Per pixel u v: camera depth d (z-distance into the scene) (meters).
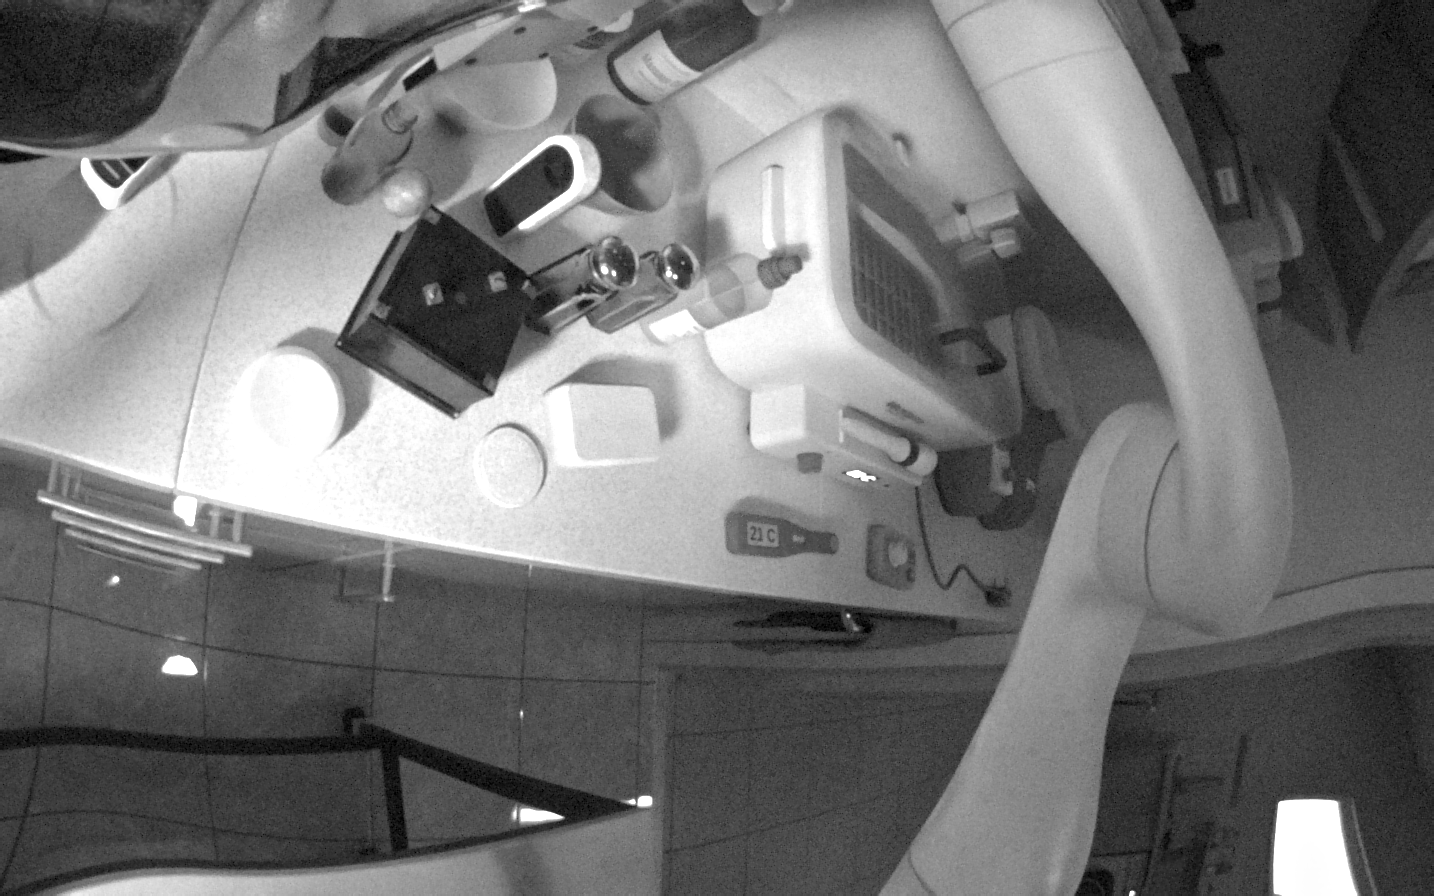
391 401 0.432
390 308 0.384
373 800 1.150
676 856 1.662
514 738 1.404
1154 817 3.086
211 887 0.330
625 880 0.605
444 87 0.432
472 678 1.361
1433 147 0.403
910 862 0.294
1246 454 0.207
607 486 0.555
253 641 1.050
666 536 0.594
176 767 0.871
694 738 1.780
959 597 1.012
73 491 0.471
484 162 0.510
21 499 0.563
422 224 0.404
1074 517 0.290
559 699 1.505
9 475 0.423
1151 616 0.973
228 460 0.347
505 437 0.488
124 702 0.823
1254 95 0.552
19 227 0.241
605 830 0.601
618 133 0.592
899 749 2.537
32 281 0.245
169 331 0.323
